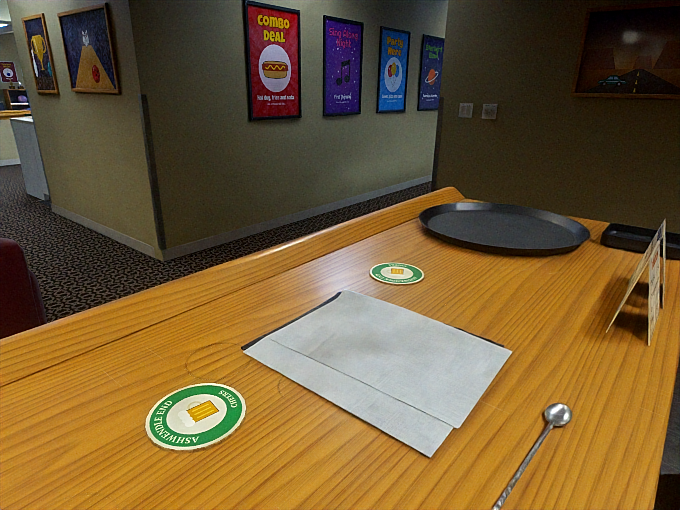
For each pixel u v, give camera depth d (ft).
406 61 18.571
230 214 13.350
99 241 13.410
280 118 13.891
